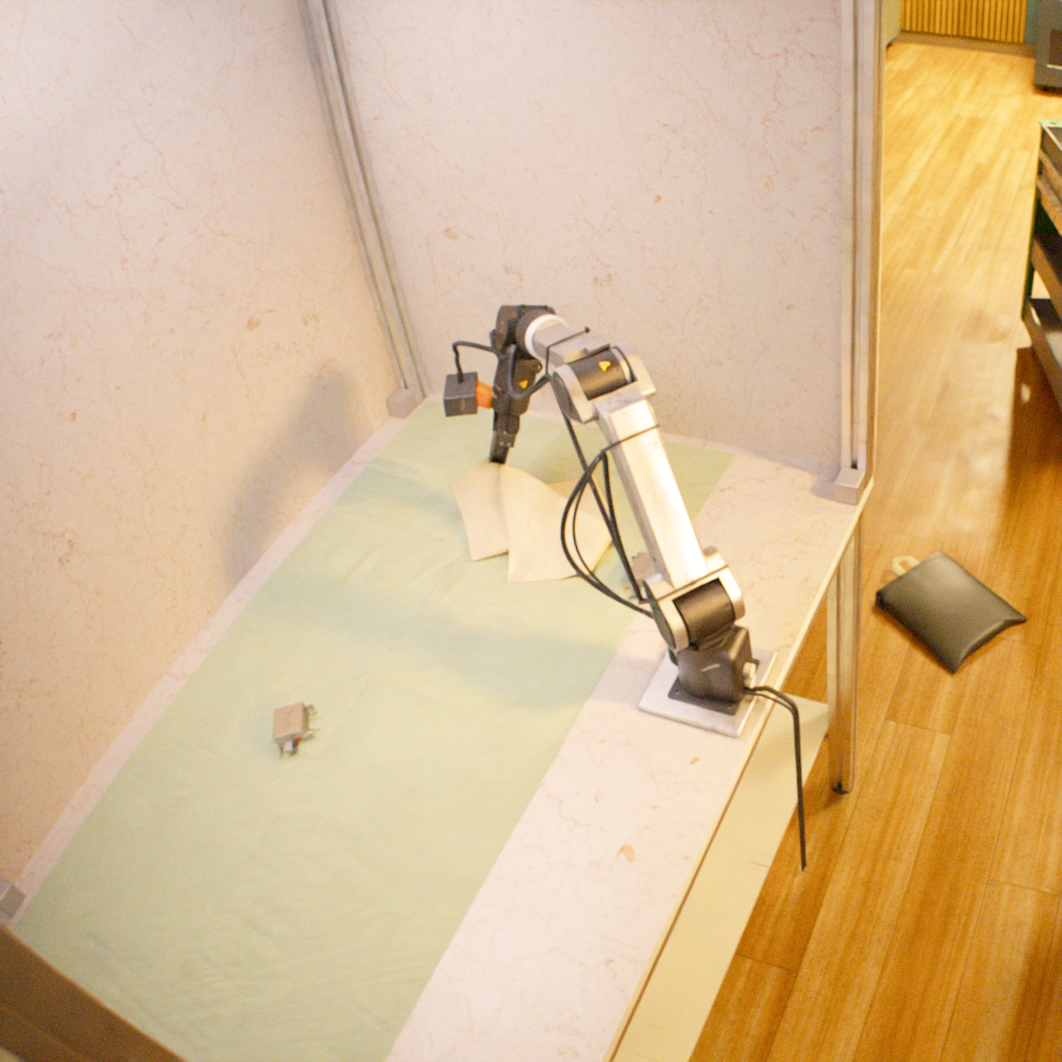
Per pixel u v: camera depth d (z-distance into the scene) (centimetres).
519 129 123.7
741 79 110.0
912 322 333.6
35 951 27.5
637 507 107.4
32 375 91.1
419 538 142.7
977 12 556.9
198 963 95.8
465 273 146.0
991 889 193.5
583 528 138.8
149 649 121.0
